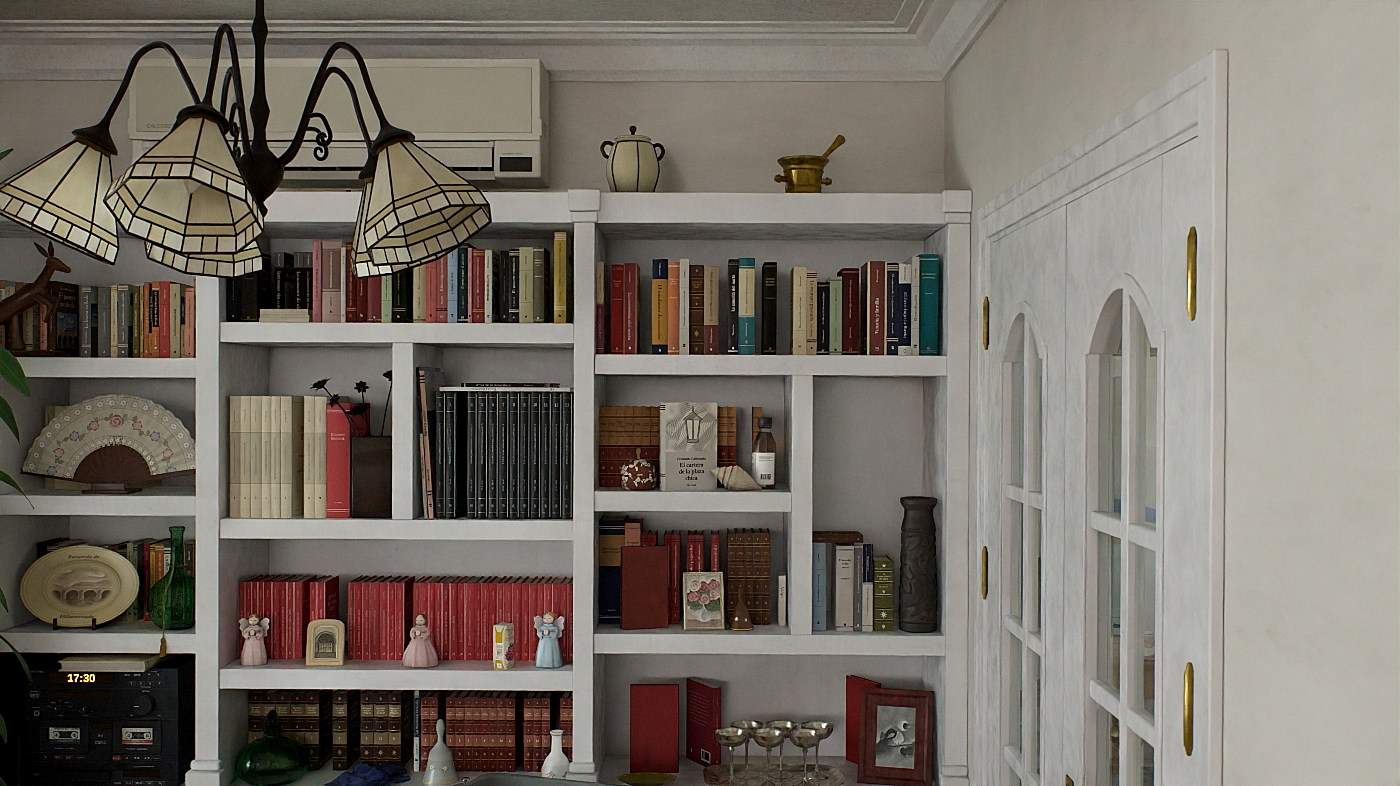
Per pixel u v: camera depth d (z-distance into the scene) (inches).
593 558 124.01
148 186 75.01
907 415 137.72
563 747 131.72
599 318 125.81
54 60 137.41
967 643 123.64
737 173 137.85
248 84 130.27
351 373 138.31
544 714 131.74
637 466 125.15
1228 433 61.85
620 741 138.34
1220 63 62.02
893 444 137.76
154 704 125.06
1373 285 48.38
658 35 134.38
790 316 130.49
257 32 84.59
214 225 76.73
